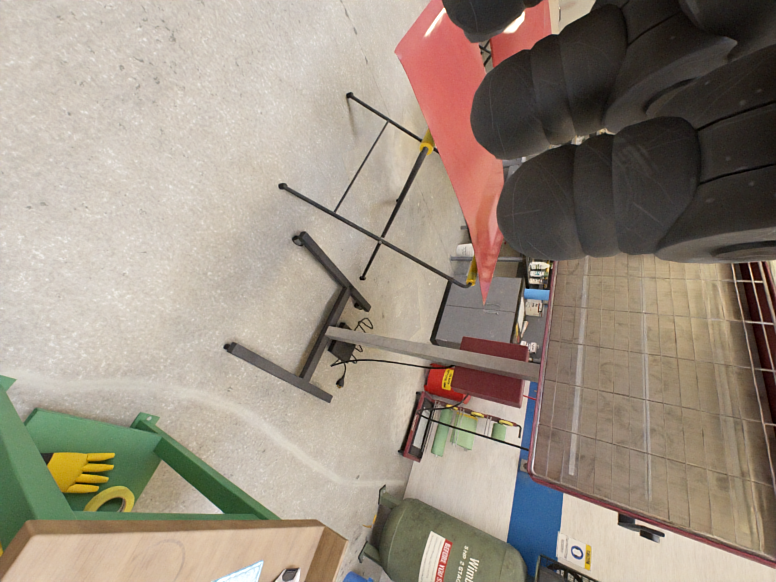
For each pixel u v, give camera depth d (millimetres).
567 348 878
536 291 3346
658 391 735
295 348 1772
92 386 1015
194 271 1268
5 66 808
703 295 730
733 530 568
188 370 1276
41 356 909
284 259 1658
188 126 1207
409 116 2704
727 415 599
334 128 1911
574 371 837
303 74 1673
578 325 900
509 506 2776
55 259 920
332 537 703
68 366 961
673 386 728
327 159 1880
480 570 2088
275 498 1723
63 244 932
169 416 1225
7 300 844
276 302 1634
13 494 440
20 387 876
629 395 683
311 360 1723
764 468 595
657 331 806
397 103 2519
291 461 1807
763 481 586
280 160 1589
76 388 981
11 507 424
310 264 1824
